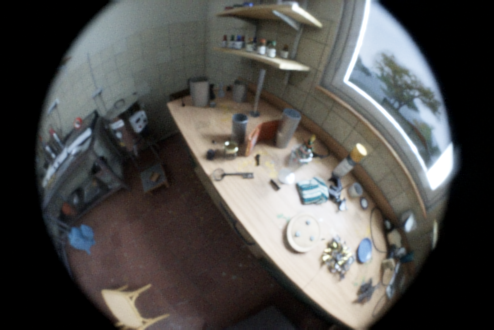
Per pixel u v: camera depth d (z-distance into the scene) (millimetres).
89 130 561
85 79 369
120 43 444
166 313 460
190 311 559
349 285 220
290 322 266
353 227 378
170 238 1007
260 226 383
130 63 701
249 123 674
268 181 483
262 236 364
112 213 966
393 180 342
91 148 576
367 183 479
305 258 319
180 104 746
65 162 363
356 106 431
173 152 1616
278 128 534
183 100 779
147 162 1473
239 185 463
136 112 840
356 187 476
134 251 810
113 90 751
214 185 454
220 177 473
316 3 203
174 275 785
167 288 674
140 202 1152
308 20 263
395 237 251
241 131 515
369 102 363
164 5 398
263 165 524
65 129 386
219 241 1073
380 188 424
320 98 557
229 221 1111
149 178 1143
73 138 430
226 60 973
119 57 555
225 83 1174
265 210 417
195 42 991
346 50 310
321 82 524
